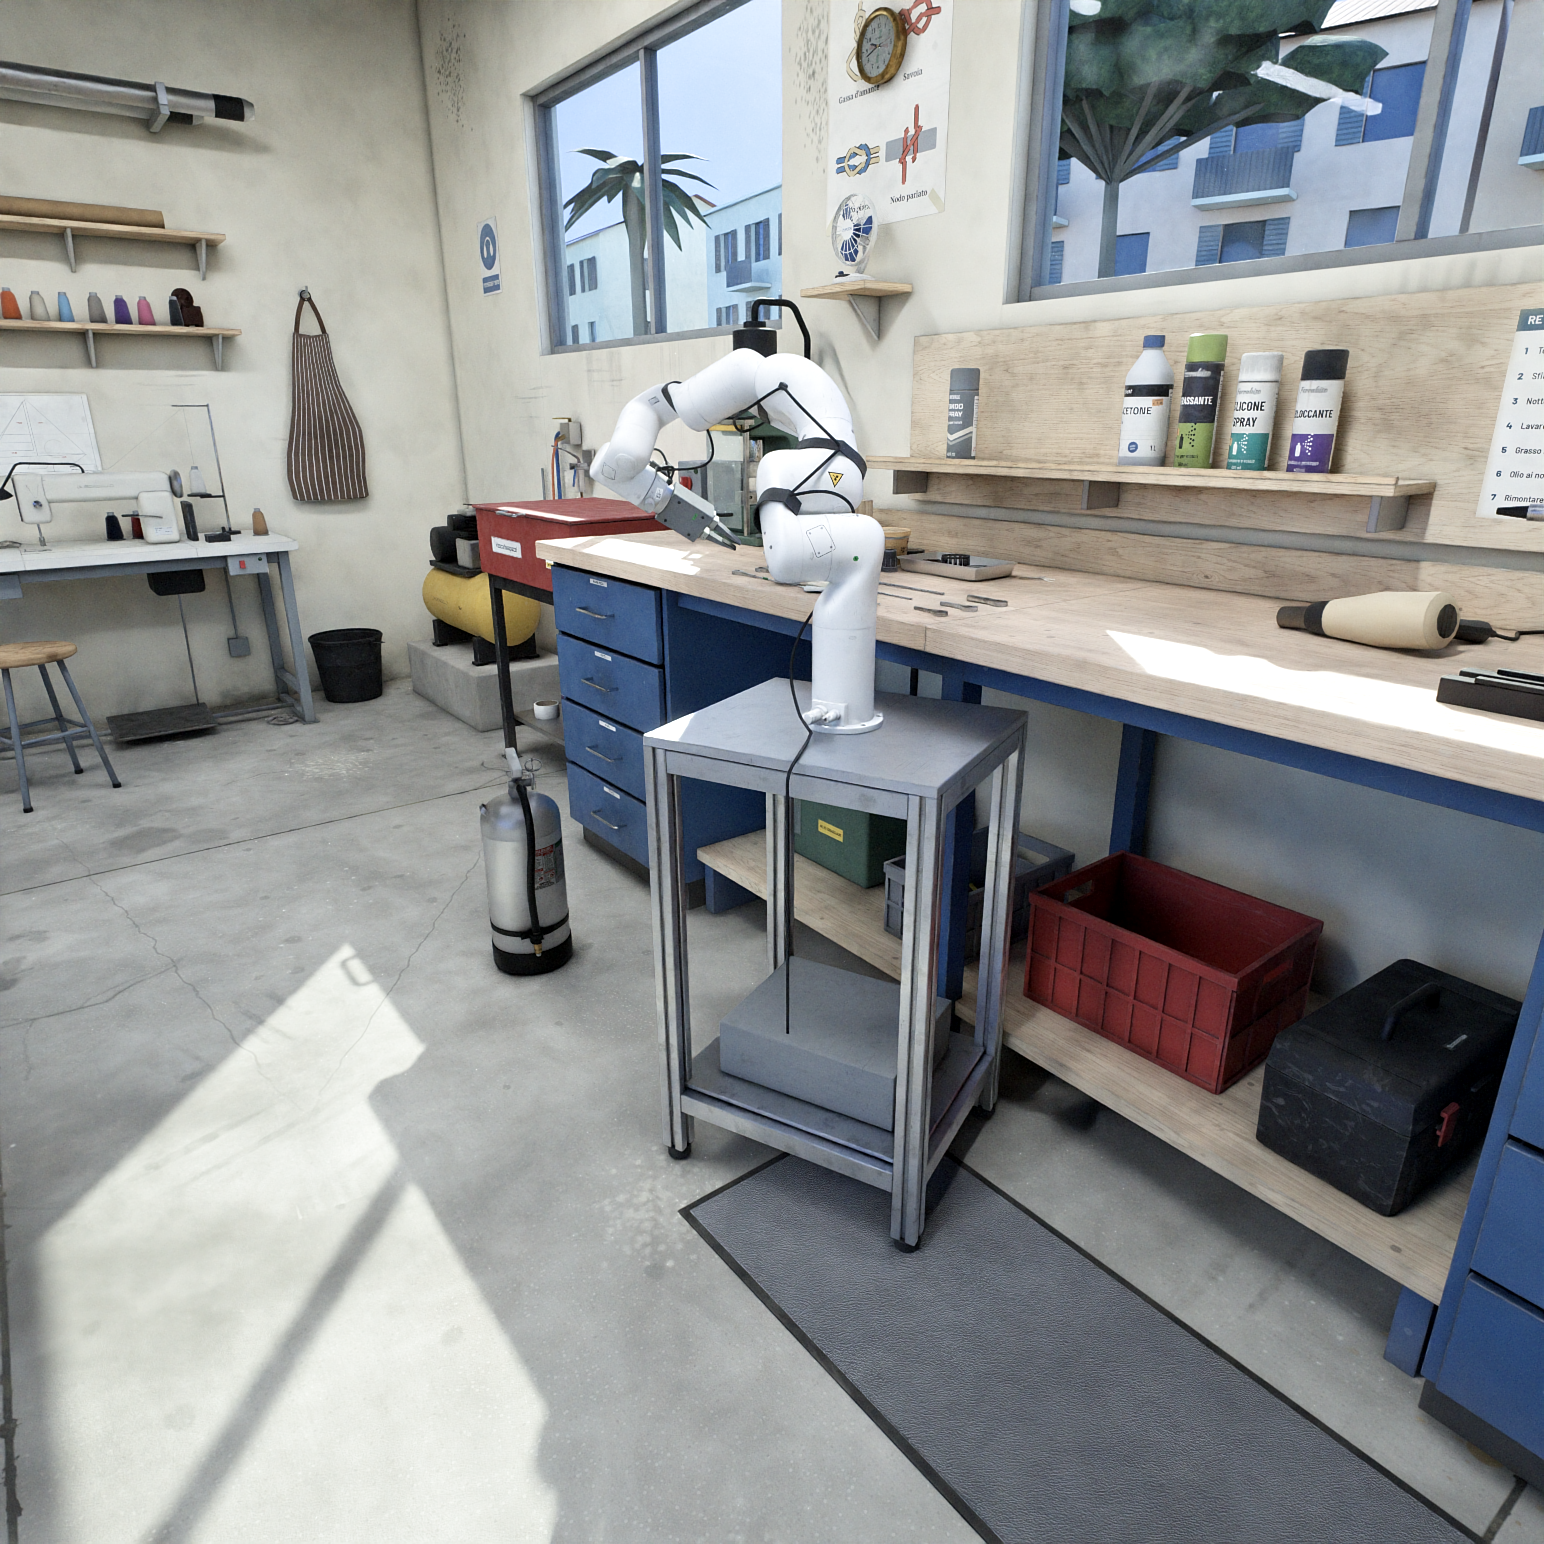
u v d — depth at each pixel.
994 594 1.911
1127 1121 1.843
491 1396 1.333
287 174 4.167
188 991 2.279
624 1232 1.599
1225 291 1.839
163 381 4.098
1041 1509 1.187
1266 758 1.296
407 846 3.041
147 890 2.767
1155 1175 1.712
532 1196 1.674
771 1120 1.634
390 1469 1.241
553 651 4.514
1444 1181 1.462
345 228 4.344
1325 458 1.664
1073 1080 1.717
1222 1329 1.424
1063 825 2.393
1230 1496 1.200
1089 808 2.322
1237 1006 1.615
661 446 3.458
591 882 2.800
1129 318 1.974
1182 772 2.111
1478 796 1.110
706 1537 1.164
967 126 2.209
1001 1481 1.218
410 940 2.495
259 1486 1.222
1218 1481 1.217
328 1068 2.006
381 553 4.783
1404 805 1.774
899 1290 1.484
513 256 4.045
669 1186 1.694
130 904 2.688
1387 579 1.700
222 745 3.989
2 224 3.605
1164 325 1.921
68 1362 1.383
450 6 4.039
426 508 4.854
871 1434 1.280
